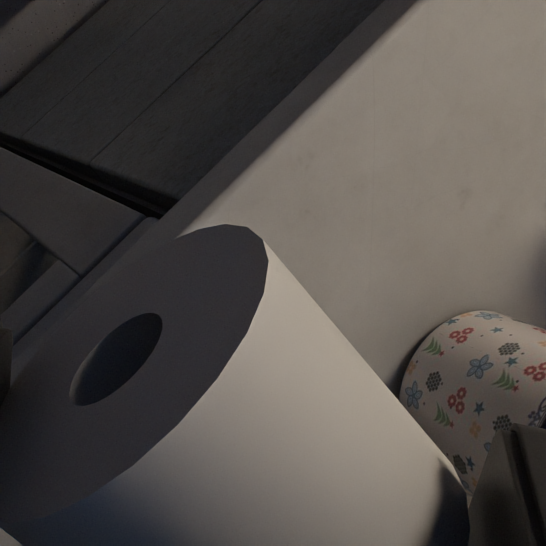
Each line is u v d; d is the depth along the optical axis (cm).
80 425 11.0
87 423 10.9
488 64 39.4
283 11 56.9
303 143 36.1
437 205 39.7
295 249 37.0
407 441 12.2
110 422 10.5
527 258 42.7
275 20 56.5
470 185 40.3
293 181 36.3
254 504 10.2
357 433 11.2
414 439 12.5
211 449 9.8
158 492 9.7
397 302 39.8
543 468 11.7
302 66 46.8
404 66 37.5
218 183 36.3
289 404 10.4
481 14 38.7
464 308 41.6
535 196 42.1
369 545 11.1
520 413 33.9
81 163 61.6
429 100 38.4
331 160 36.9
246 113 46.9
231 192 35.2
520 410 33.9
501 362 36.2
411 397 39.5
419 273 40.0
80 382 12.2
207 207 35.2
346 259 38.2
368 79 36.9
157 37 75.2
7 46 115.5
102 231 47.4
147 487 9.7
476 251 41.2
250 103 47.7
